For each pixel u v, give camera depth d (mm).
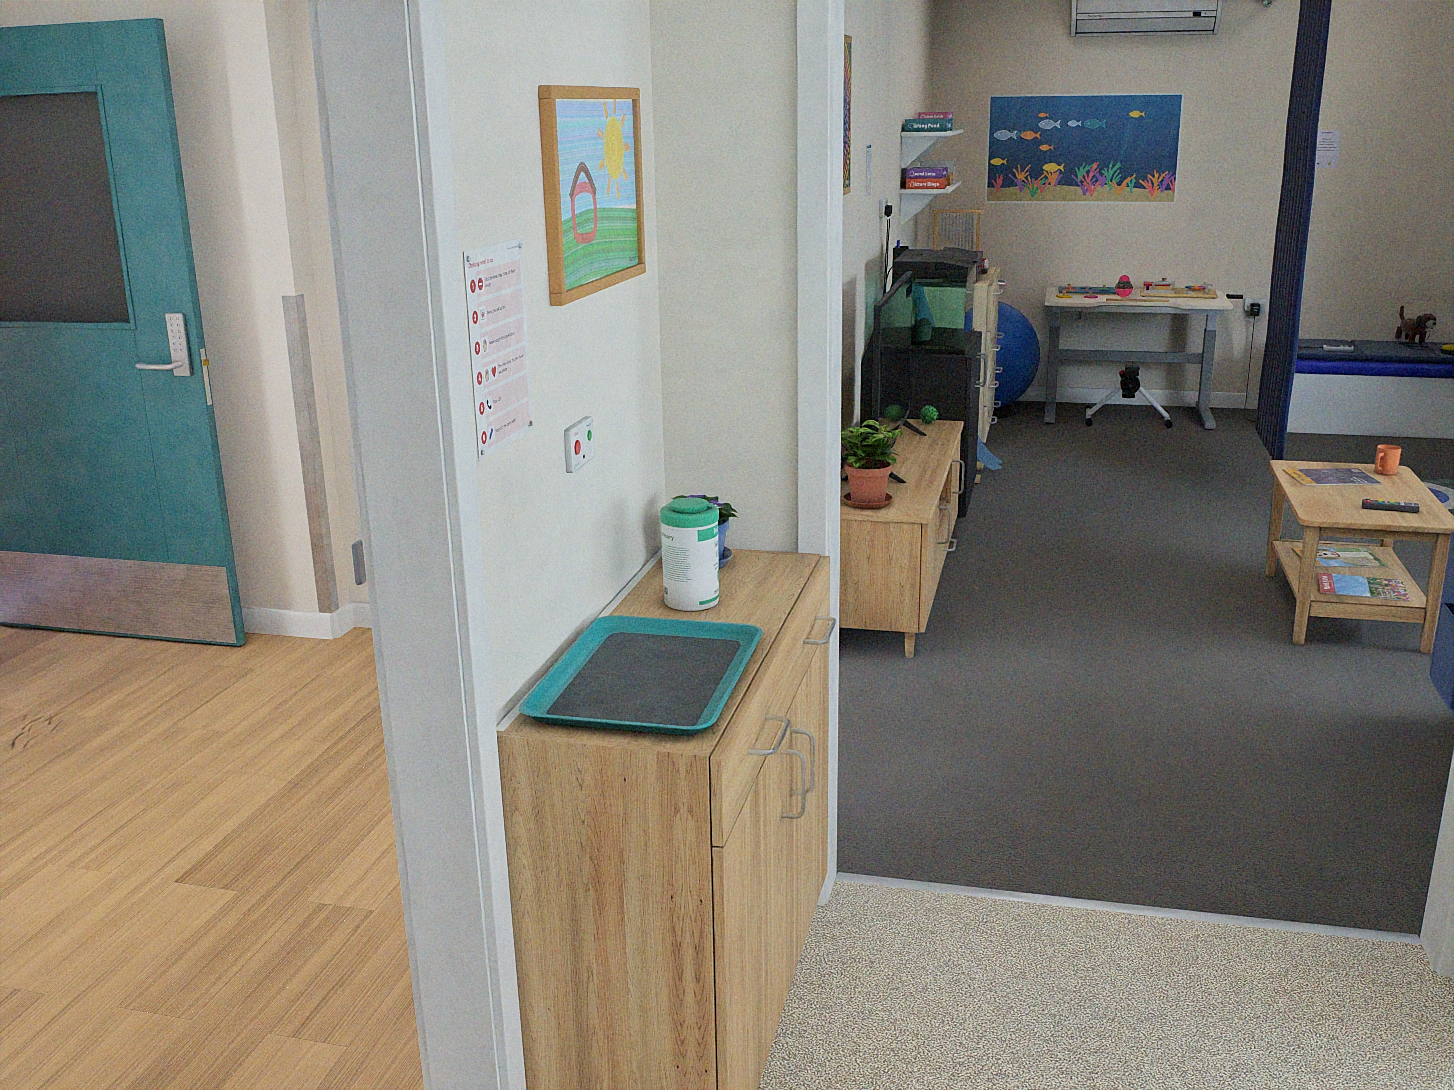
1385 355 7198
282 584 4708
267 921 3055
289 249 4300
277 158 4213
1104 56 7583
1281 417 6043
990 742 3857
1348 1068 2515
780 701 2350
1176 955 2871
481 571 1917
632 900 2046
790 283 2670
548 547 2220
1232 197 7651
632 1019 2118
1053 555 5441
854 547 4362
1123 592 5015
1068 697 4139
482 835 1997
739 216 2652
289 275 4329
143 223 4217
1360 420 7276
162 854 3341
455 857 2014
